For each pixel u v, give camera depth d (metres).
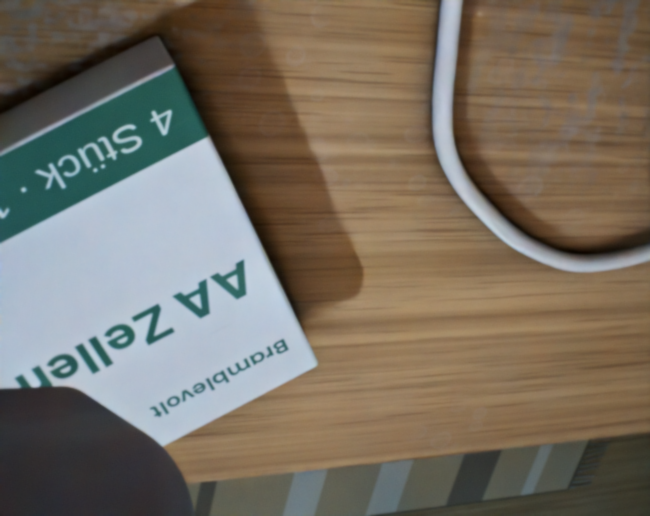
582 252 0.353
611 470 1.842
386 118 0.300
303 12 0.275
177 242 0.278
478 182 0.323
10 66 0.256
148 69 0.253
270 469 0.358
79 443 0.118
